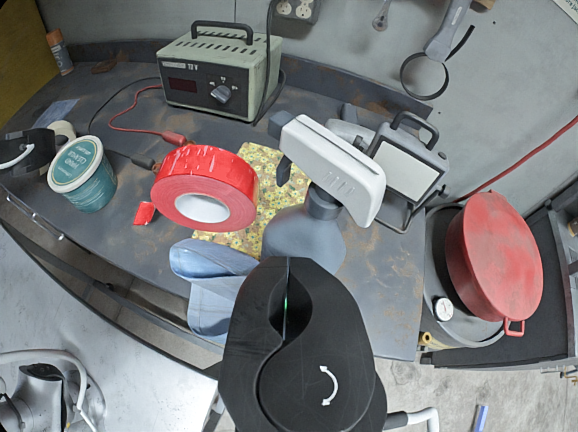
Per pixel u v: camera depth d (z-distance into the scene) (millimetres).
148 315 889
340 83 588
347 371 82
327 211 181
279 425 62
